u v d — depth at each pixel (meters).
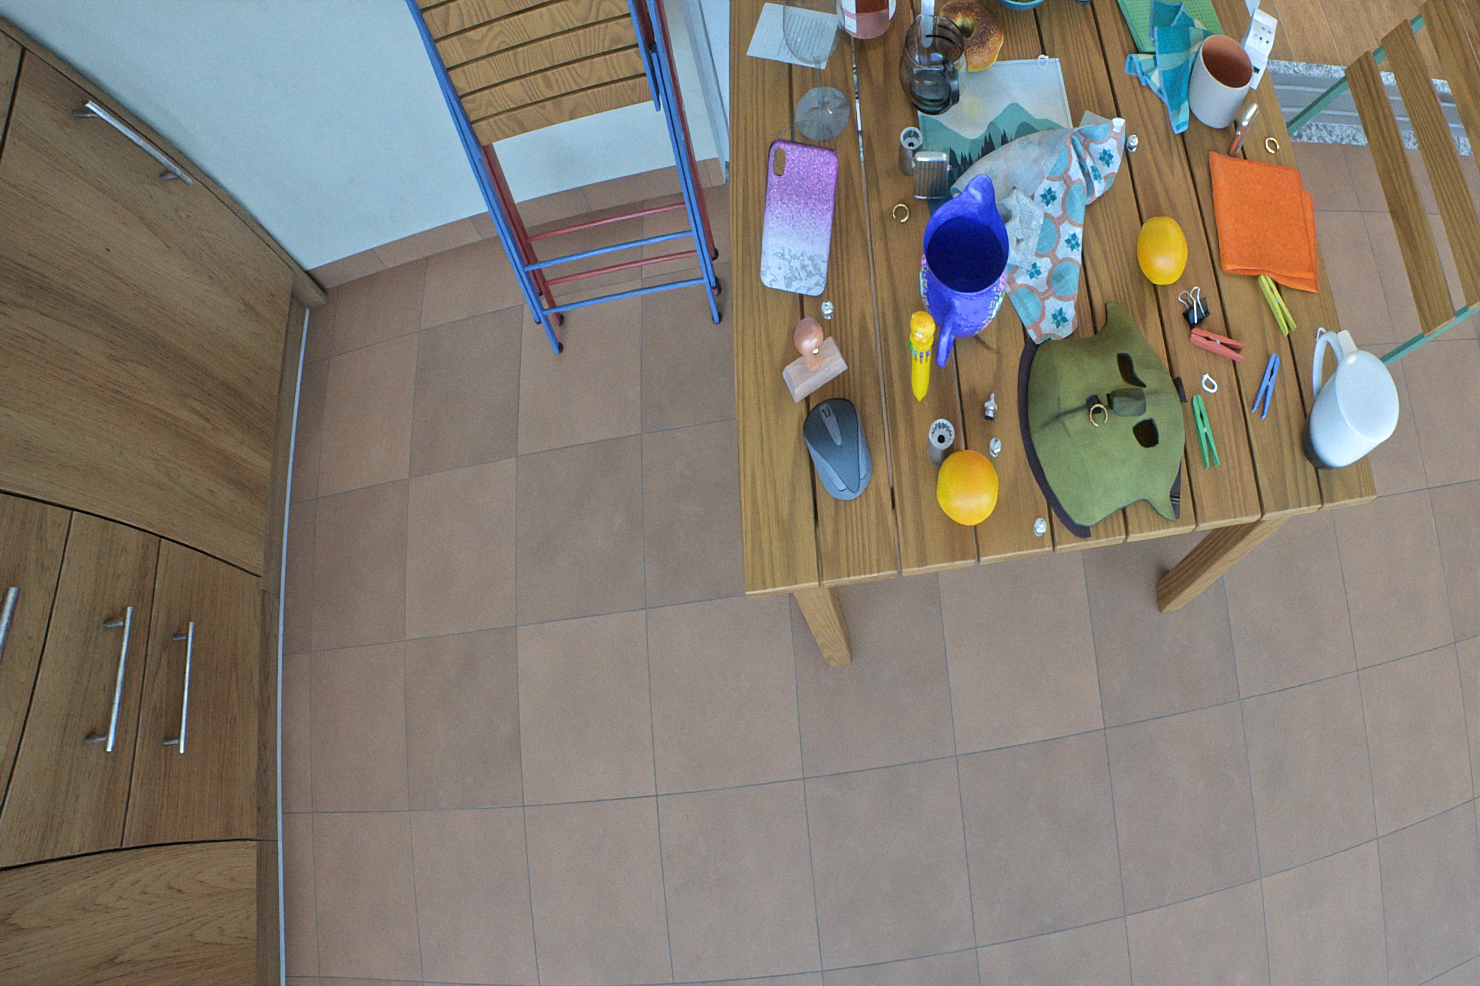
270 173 1.417
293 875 1.496
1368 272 1.920
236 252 1.431
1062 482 0.962
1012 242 1.020
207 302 1.346
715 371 1.786
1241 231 1.065
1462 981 1.560
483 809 1.567
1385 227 1.955
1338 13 2.114
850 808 1.611
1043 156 1.036
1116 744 1.657
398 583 1.655
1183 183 1.081
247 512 1.448
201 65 1.173
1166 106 1.107
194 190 1.319
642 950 1.530
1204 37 1.090
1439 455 1.826
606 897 1.548
